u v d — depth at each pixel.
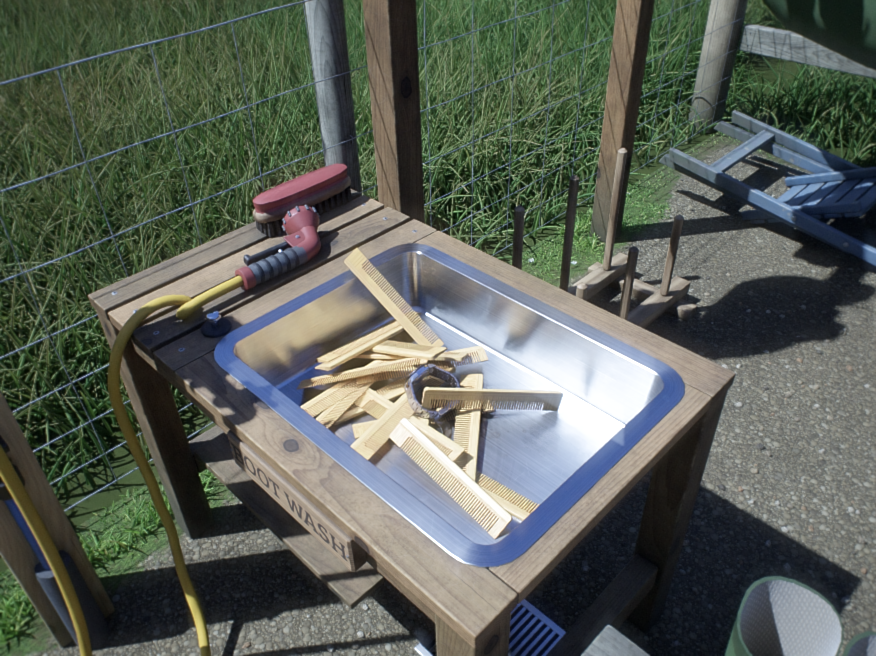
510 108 2.543
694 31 3.378
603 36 3.190
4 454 0.880
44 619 1.206
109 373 1.037
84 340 1.638
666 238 2.282
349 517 0.778
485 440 1.005
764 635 0.997
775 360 1.814
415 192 1.525
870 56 1.857
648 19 1.891
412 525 0.768
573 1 3.630
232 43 3.170
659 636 1.254
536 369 1.104
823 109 2.788
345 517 0.778
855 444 1.589
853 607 1.287
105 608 1.292
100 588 1.264
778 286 2.064
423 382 1.063
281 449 0.858
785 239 2.261
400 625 1.281
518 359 1.124
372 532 0.762
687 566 1.360
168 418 1.263
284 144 2.281
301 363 1.120
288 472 0.831
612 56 1.957
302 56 2.937
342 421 1.034
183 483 1.352
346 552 0.803
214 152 2.498
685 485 1.024
